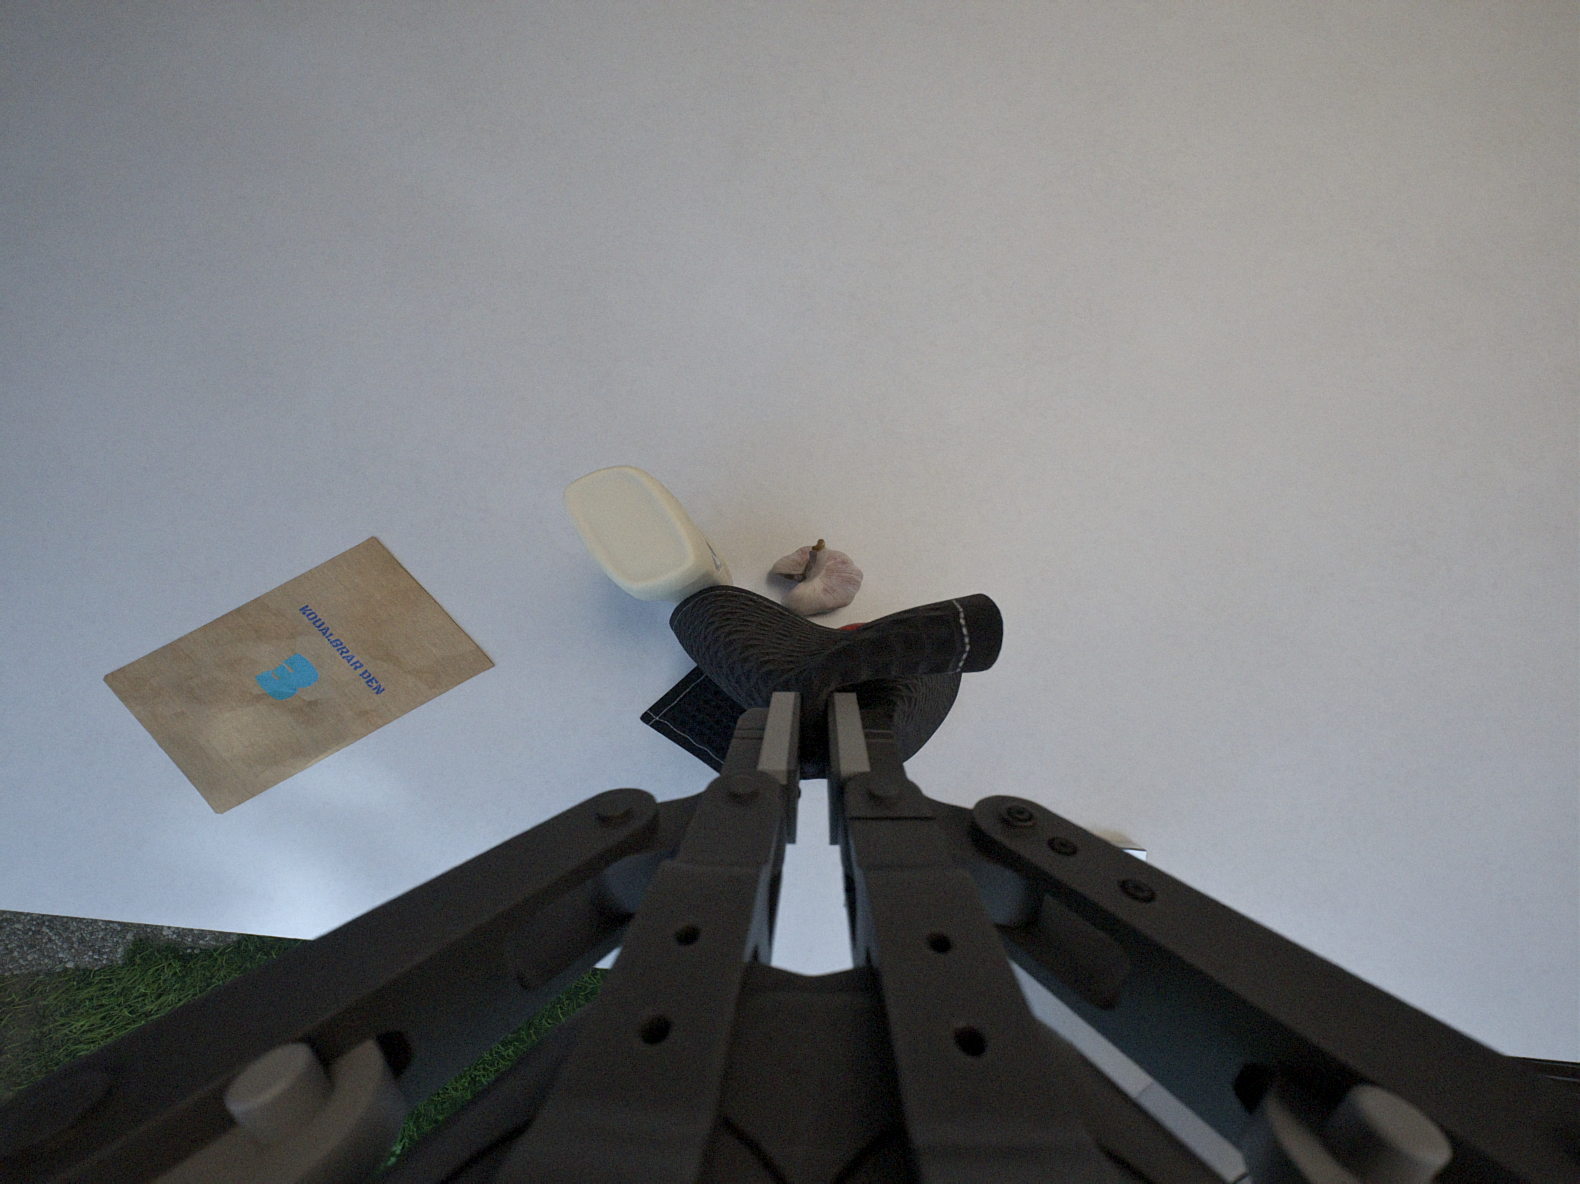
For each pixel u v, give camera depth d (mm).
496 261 361
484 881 61
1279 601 342
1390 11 395
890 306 361
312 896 312
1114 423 354
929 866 63
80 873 312
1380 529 348
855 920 74
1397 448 355
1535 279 371
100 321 351
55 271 355
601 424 348
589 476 195
